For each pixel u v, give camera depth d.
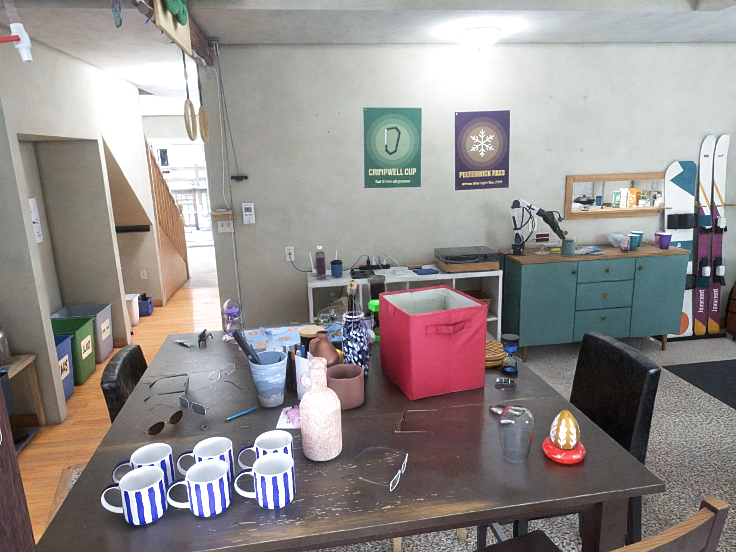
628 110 4.149
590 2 3.026
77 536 1.068
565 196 4.230
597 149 4.187
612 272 3.954
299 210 3.963
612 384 1.859
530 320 3.949
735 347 4.266
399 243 4.133
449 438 1.388
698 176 4.350
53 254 4.443
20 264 3.112
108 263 4.528
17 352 3.227
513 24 3.313
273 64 3.702
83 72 4.081
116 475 1.271
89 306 4.536
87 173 4.339
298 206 3.955
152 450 1.246
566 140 4.133
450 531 2.306
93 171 4.342
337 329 2.180
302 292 4.113
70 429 3.289
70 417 3.443
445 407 1.557
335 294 4.155
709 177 4.353
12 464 0.890
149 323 5.371
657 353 4.194
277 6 2.799
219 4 2.757
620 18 3.245
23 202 3.068
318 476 1.242
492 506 1.119
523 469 1.244
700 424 3.117
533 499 1.137
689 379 3.704
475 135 4.020
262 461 1.178
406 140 3.955
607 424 1.874
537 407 1.539
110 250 4.506
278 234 3.982
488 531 2.299
